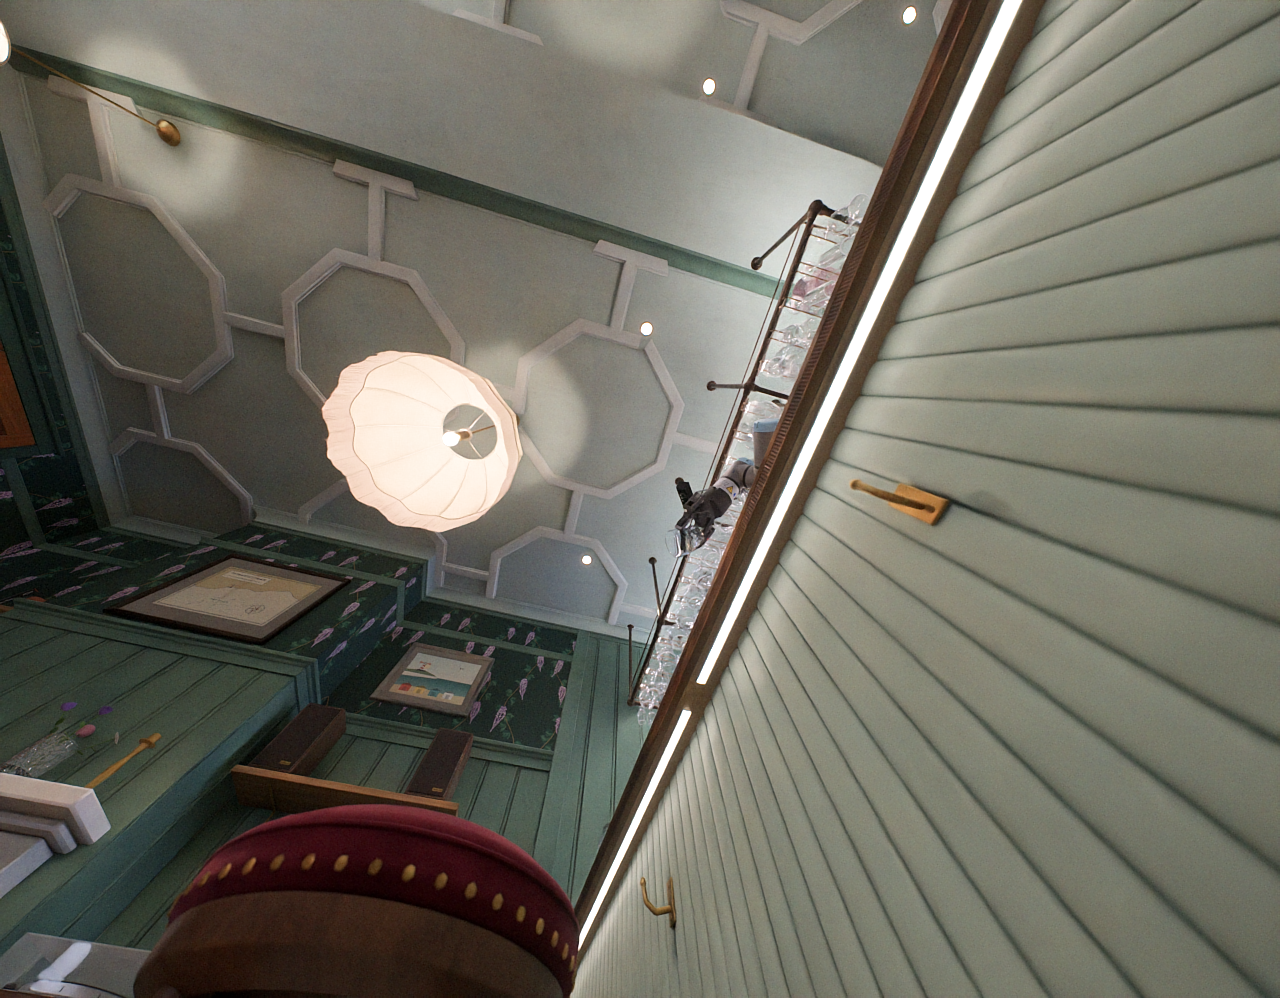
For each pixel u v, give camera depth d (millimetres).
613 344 2070
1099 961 148
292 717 1566
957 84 305
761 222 1776
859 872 262
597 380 2144
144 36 1529
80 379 2121
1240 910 121
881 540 318
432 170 1708
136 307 2007
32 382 1946
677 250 1832
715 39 1861
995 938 181
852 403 406
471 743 1607
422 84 1591
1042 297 236
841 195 1733
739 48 1873
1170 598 154
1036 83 276
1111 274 205
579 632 2700
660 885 583
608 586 2686
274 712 1453
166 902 1079
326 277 1945
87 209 1836
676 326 2033
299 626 1754
